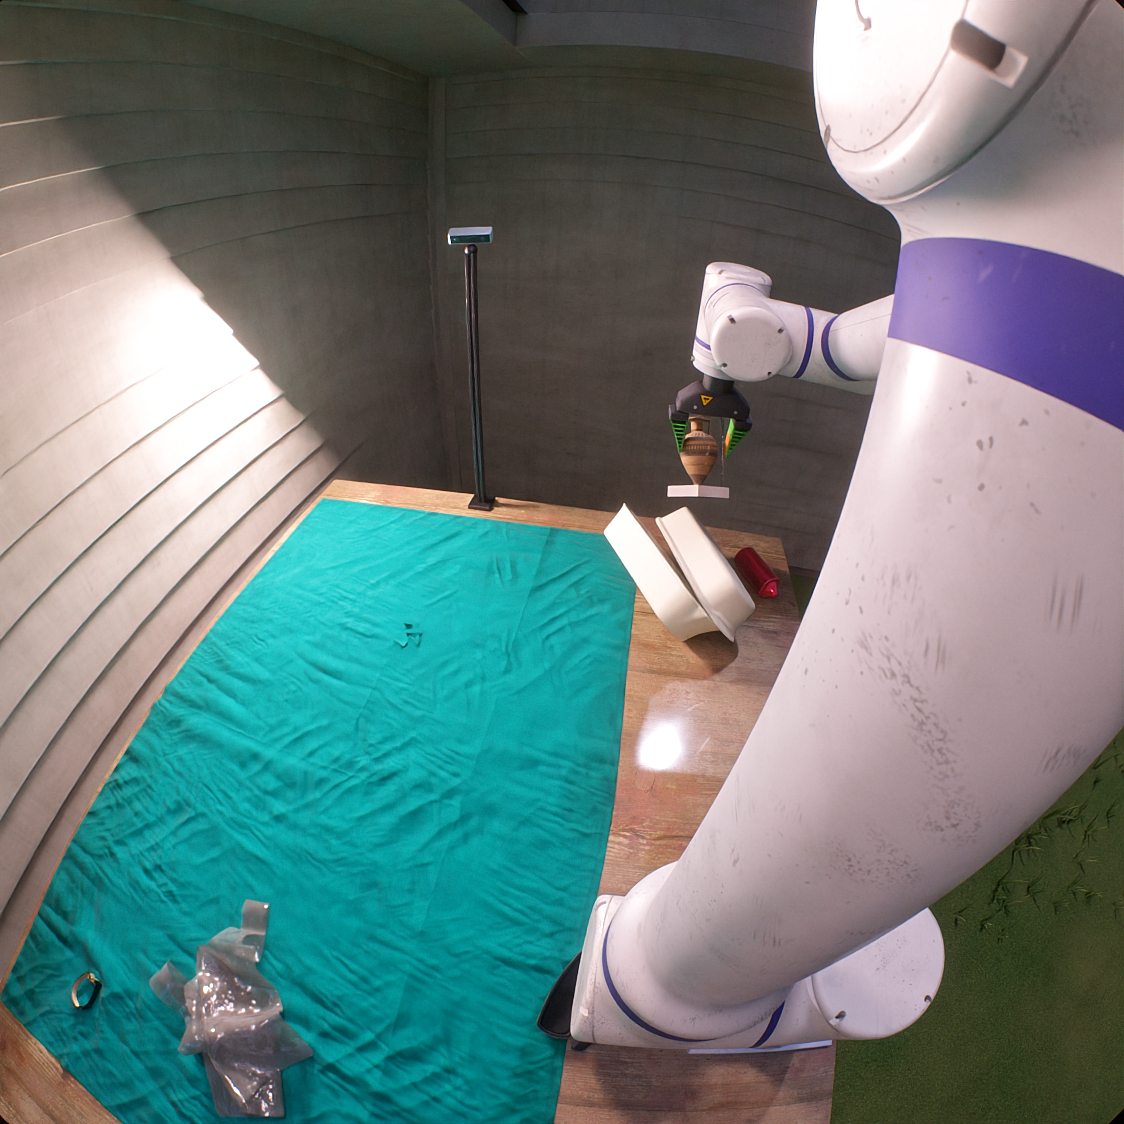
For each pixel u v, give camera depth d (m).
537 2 0.899
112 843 0.514
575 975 0.487
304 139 0.896
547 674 0.892
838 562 0.122
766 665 0.914
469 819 0.670
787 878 0.134
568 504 2.557
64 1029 0.237
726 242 1.587
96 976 0.327
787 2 0.736
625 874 0.611
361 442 1.665
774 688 0.165
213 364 0.915
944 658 0.083
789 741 0.136
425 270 1.810
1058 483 0.055
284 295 1.080
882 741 0.099
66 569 0.619
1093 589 0.053
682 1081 0.365
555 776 0.735
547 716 0.822
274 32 0.592
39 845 0.487
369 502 1.302
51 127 0.290
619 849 0.642
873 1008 0.241
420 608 1.006
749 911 0.153
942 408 0.077
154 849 0.532
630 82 1.240
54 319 0.476
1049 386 0.052
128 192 0.512
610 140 1.416
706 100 1.227
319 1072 0.340
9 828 0.425
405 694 0.841
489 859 0.623
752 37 0.863
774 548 1.204
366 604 1.007
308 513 1.258
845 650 0.113
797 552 2.427
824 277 1.568
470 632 0.962
